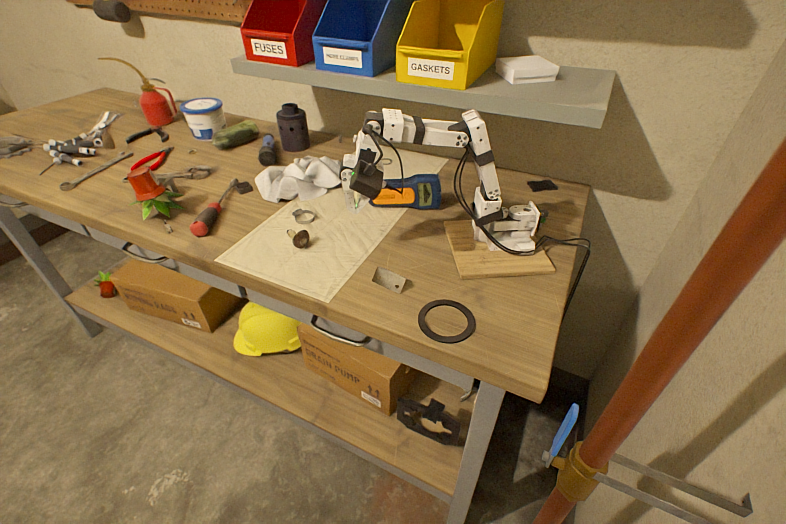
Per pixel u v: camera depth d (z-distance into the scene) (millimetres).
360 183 553
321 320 798
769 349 457
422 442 1117
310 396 1230
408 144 1119
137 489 1265
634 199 936
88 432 1410
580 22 789
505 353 580
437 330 614
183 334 1426
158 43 1324
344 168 626
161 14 1248
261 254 762
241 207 894
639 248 998
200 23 1201
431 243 784
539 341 596
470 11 842
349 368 1139
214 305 1406
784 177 217
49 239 2273
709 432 525
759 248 240
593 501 913
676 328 296
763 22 684
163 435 1396
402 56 742
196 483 1275
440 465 1069
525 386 548
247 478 1283
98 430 1415
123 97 1482
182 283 1383
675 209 910
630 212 957
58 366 1624
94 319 1583
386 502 1224
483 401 713
